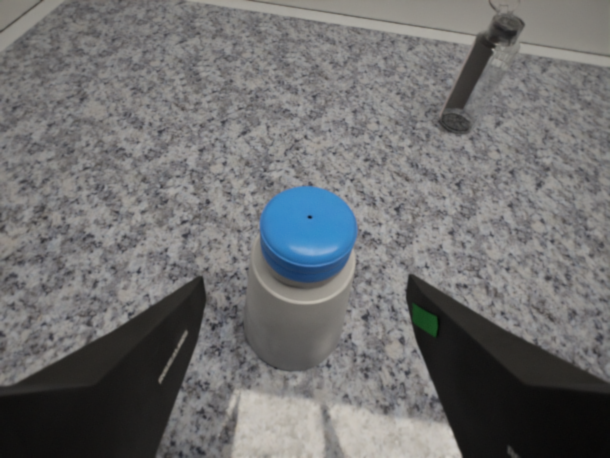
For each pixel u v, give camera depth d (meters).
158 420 0.095
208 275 0.241
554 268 0.263
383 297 0.241
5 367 0.201
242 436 0.189
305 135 0.328
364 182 0.299
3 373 0.199
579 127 0.362
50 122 0.315
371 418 0.198
